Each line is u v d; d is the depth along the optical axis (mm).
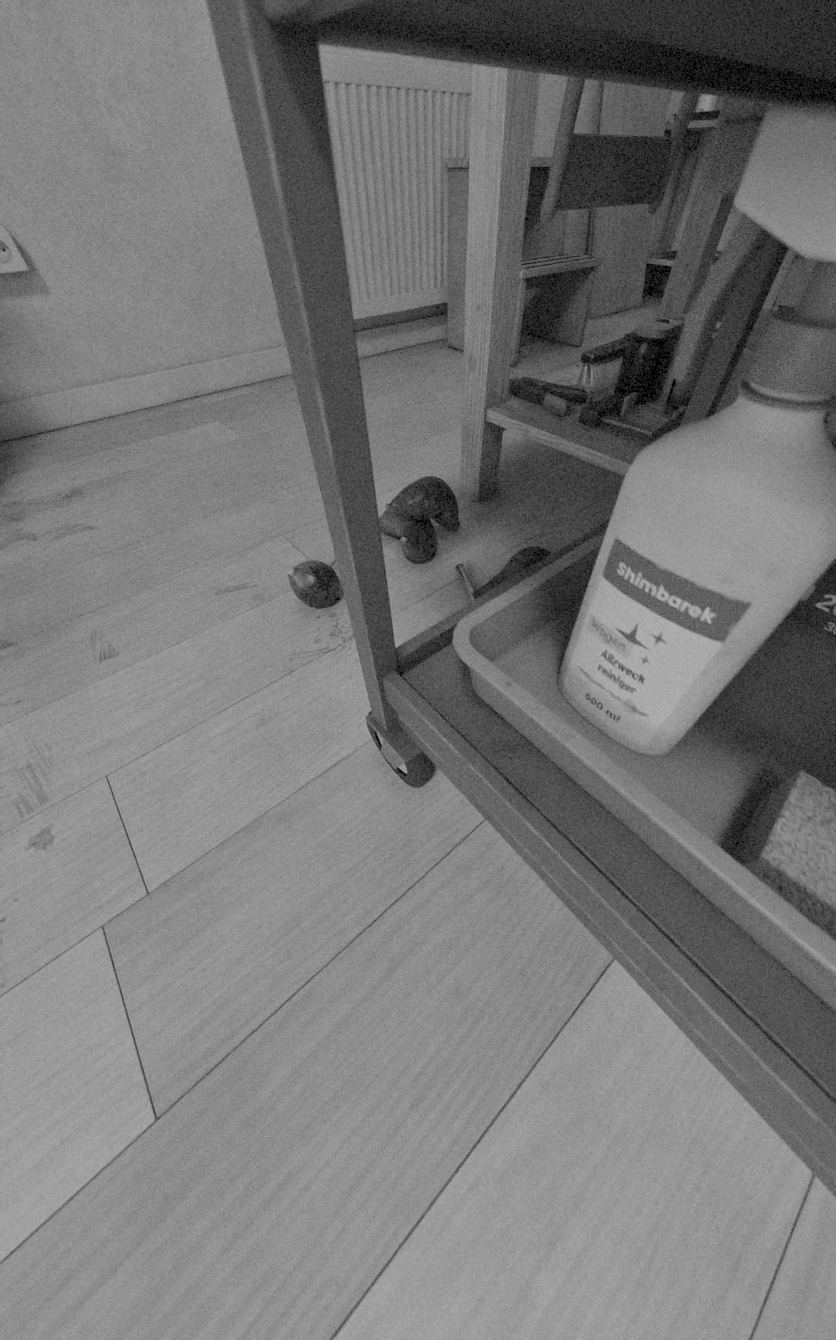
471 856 431
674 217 2155
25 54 837
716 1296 262
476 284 640
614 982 363
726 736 286
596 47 166
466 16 136
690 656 208
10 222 936
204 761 504
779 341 136
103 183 987
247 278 1251
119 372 1190
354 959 376
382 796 473
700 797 259
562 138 701
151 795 477
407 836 445
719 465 156
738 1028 183
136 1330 256
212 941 385
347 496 205
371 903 404
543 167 1443
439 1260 271
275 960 376
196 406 1273
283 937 387
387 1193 290
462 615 355
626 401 702
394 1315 259
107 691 573
